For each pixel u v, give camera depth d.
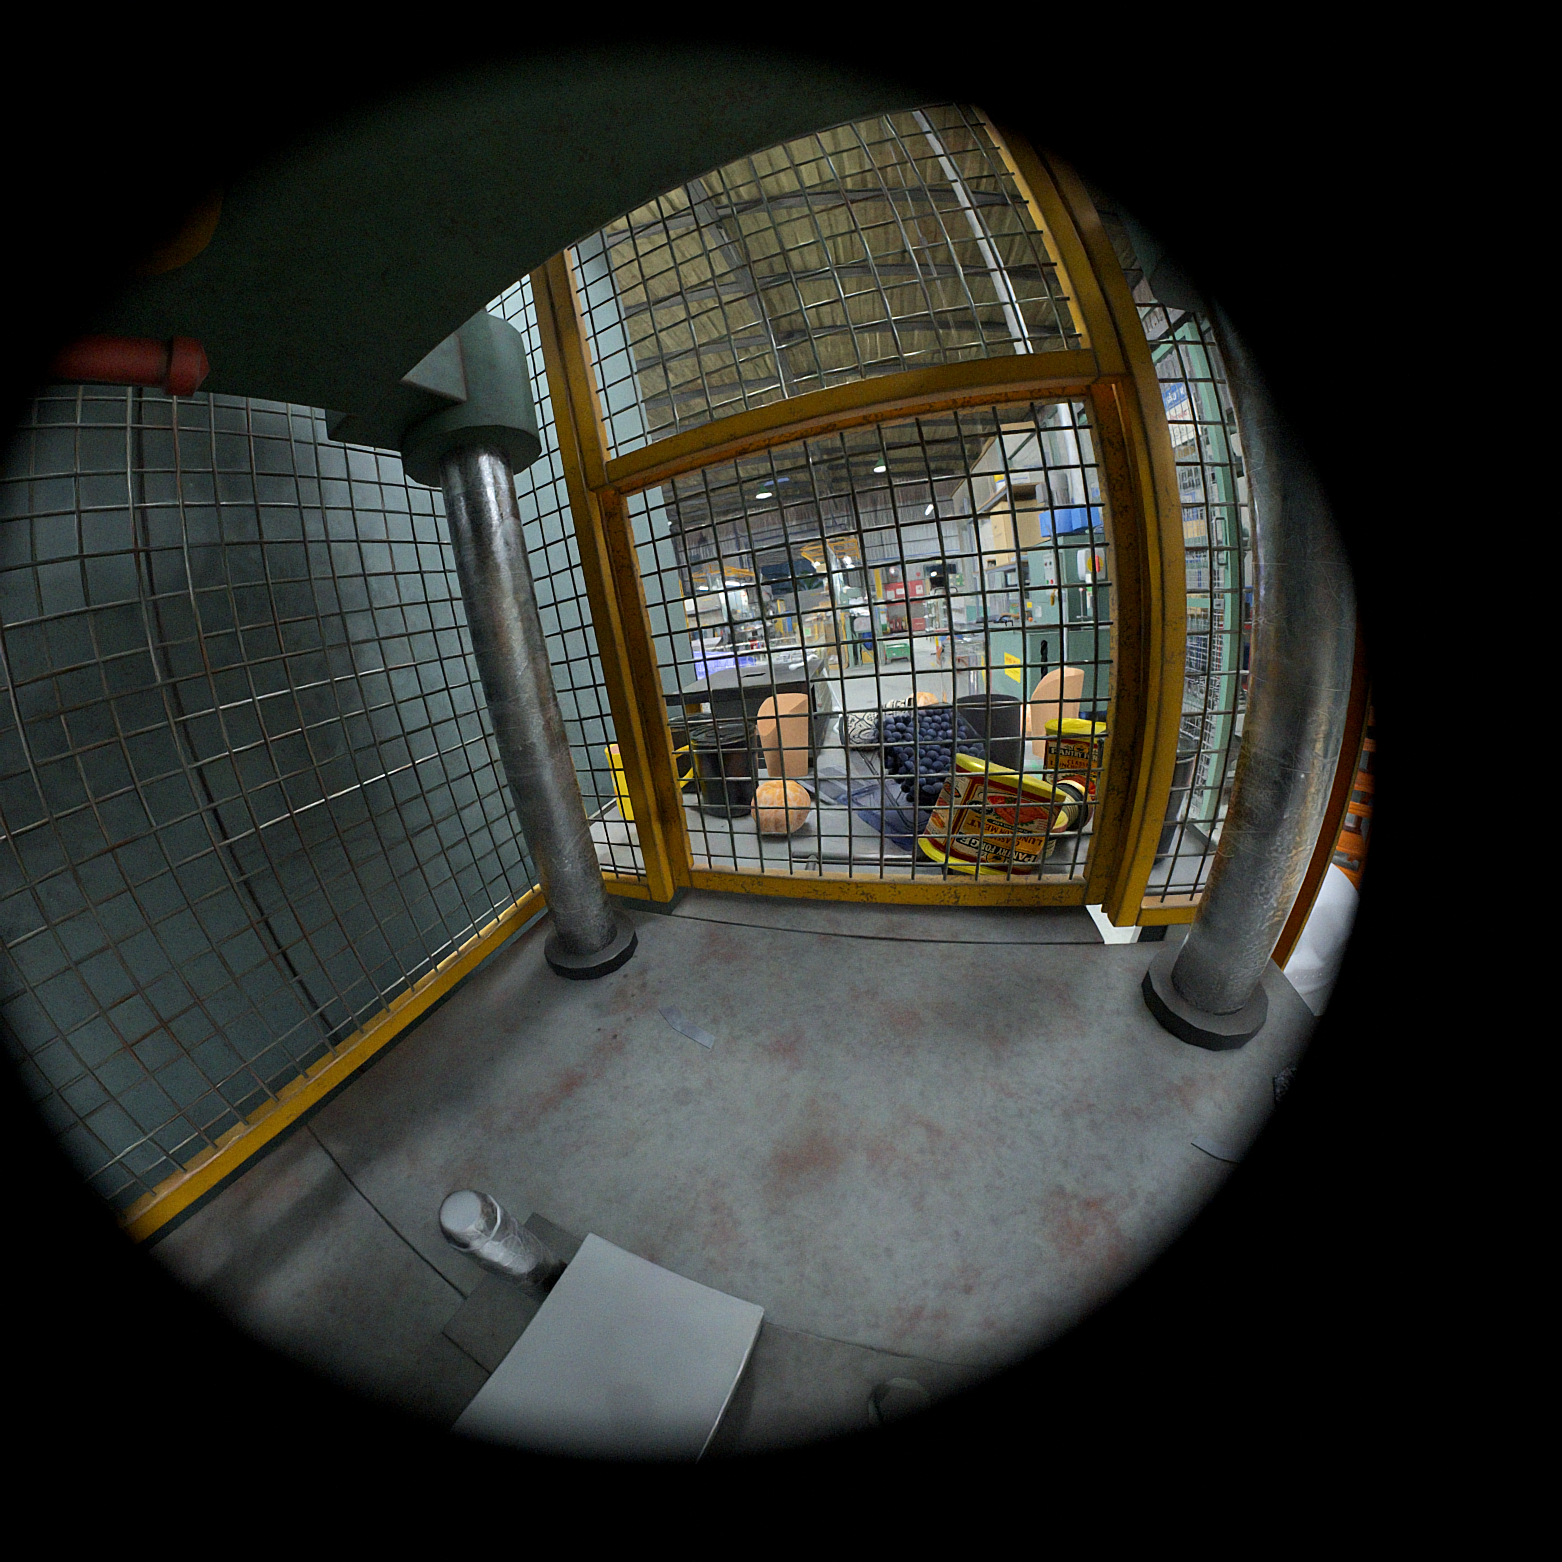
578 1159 0.173
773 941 0.316
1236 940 0.109
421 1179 0.159
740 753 0.515
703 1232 0.130
